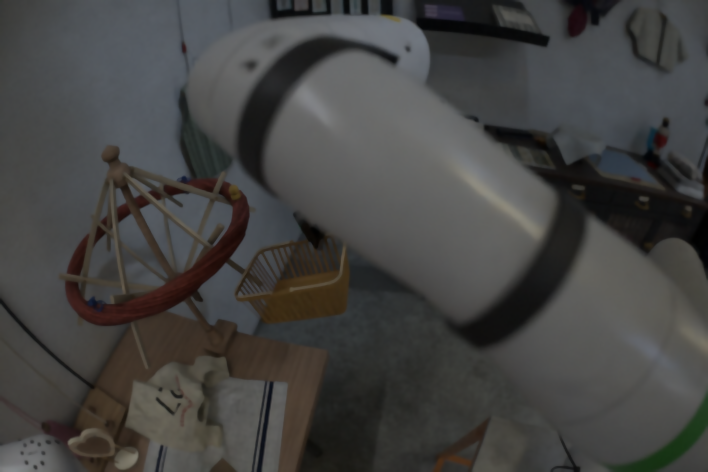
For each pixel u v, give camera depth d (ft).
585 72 4.340
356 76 0.387
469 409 4.182
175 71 2.825
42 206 1.417
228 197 1.885
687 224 3.518
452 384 4.608
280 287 1.703
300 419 1.894
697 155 4.237
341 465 3.546
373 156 0.370
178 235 3.395
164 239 3.131
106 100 1.943
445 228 0.363
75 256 1.353
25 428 0.770
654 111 4.195
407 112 0.374
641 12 2.780
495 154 0.382
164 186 2.021
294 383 2.145
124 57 1.989
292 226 7.473
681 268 0.569
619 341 0.268
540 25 4.040
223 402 1.954
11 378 0.841
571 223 0.325
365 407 4.375
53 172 1.499
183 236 3.498
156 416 1.693
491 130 5.200
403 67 0.685
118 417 1.590
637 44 3.335
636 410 0.237
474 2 3.851
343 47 0.416
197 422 1.610
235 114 0.438
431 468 3.422
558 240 0.315
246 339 2.477
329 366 5.036
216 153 3.683
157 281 3.012
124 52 1.963
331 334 5.607
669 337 0.238
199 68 0.455
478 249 0.353
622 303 0.279
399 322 5.783
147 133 2.631
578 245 0.313
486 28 3.322
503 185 0.357
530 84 4.885
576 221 0.328
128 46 1.984
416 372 4.868
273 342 2.462
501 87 5.089
